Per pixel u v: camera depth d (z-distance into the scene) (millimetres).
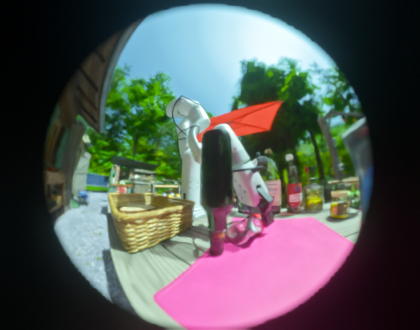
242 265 85
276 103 1067
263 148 7573
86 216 730
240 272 73
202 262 98
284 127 4463
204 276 70
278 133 5058
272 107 1215
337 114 367
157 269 71
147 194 366
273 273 55
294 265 52
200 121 307
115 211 89
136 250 89
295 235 118
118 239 103
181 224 194
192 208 230
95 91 480
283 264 63
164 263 86
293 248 85
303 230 121
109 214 191
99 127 1338
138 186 3251
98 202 1660
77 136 809
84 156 1716
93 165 4606
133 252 86
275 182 294
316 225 112
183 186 398
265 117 1567
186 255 114
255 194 169
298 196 233
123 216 88
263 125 1917
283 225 178
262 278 53
